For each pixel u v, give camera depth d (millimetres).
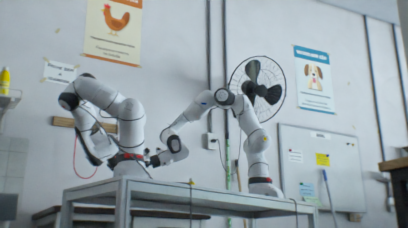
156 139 3530
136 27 3729
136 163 2169
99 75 3465
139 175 2114
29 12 3357
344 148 4377
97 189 2047
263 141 2751
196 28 4005
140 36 3722
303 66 4462
